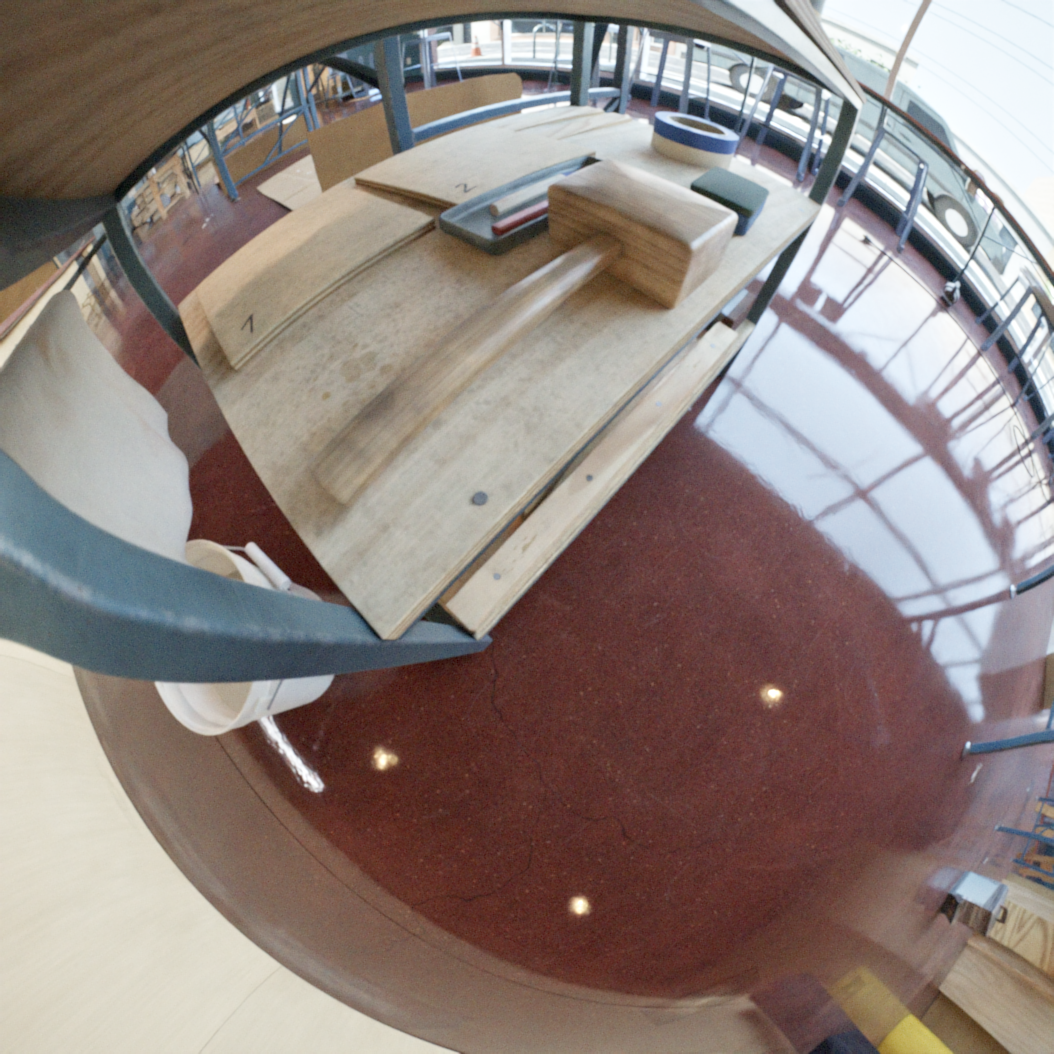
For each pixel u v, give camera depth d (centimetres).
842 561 62.8
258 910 30.4
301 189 112.7
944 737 47.4
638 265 22.2
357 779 49.5
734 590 61.2
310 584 60.2
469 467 19.7
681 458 69.2
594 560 62.7
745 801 48.8
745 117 139.8
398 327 23.0
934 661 54.8
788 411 73.7
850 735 51.4
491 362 19.6
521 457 19.9
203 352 23.2
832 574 62.0
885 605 59.7
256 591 10.2
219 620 7.2
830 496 67.3
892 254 111.4
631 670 56.9
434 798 49.3
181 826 36.3
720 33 12.7
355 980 23.6
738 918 38.3
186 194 168.9
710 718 54.1
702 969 31.4
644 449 48.5
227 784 45.4
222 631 7.2
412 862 44.6
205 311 23.5
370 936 35.5
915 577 61.5
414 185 28.6
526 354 22.2
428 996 25.7
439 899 42.0
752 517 65.6
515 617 59.5
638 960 35.5
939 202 174.2
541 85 180.7
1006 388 91.8
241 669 8.5
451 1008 23.2
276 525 63.6
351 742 51.7
